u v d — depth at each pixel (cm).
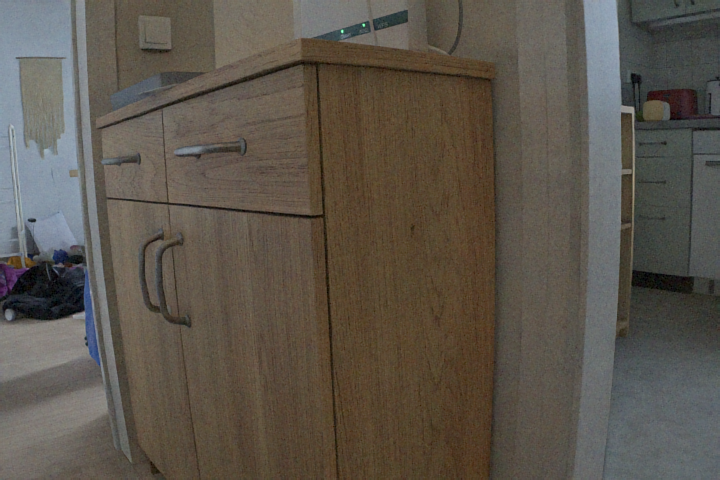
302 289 56.8
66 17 456.1
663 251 255.6
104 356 133.2
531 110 65.9
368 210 58.4
